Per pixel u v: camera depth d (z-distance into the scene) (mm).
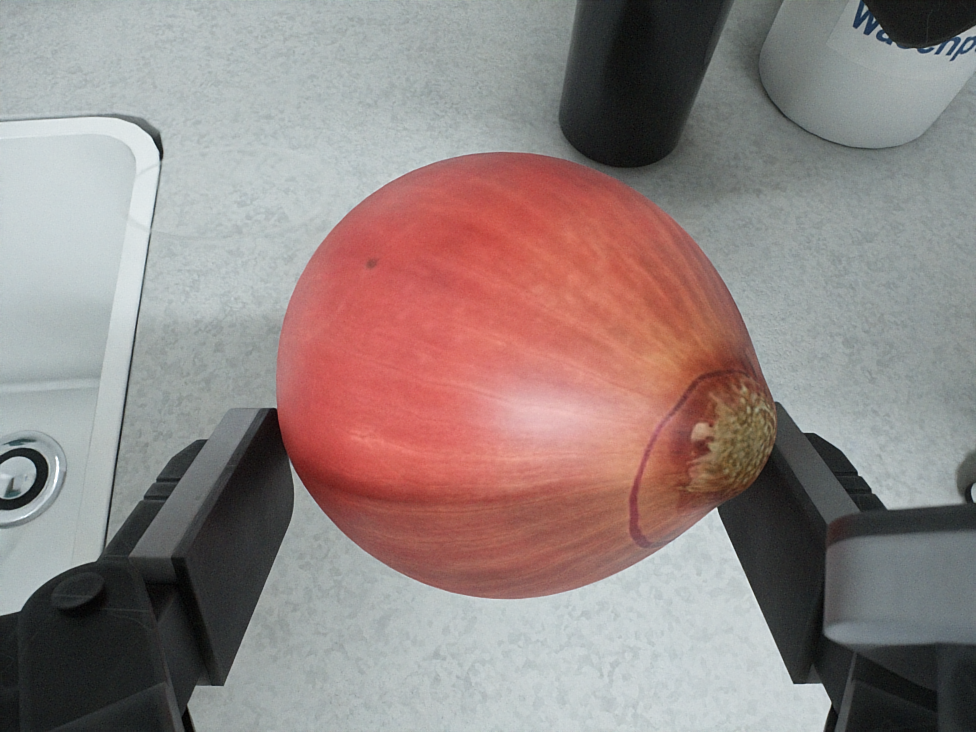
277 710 243
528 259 80
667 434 76
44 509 542
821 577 78
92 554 264
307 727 240
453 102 370
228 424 103
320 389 87
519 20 400
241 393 294
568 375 76
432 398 78
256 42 386
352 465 84
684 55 285
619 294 79
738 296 322
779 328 316
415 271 82
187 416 289
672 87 300
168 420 288
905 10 80
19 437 566
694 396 76
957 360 311
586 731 243
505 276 79
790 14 346
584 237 82
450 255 81
